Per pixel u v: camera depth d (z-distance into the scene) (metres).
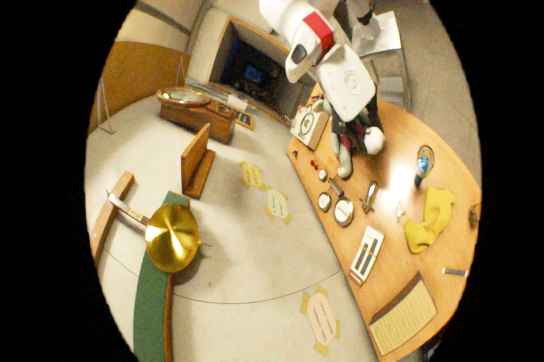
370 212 0.296
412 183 0.177
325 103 0.331
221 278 0.163
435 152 0.104
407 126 0.195
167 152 0.242
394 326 0.083
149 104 0.277
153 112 0.276
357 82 0.142
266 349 0.108
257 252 0.248
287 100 3.420
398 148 0.228
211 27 0.899
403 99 0.466
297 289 0.227
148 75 0.223
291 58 0.142
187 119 0.366
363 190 0.334
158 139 0.235
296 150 0.779
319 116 0.521
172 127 0.322
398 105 0.532
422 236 0.104
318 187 0.538
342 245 0.362
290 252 0.298
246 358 0.084
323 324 0.176
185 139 0.337
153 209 0.133
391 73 0.702
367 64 1.021
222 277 0.165
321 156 0.557
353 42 0.469
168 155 0.240
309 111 0.547
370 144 0.174
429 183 0.124
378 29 0.259
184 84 0.742
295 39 0.140
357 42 0.438
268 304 0.174
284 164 0.722
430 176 0.121
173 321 0.058
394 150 0.242
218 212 0.256
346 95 0.153
